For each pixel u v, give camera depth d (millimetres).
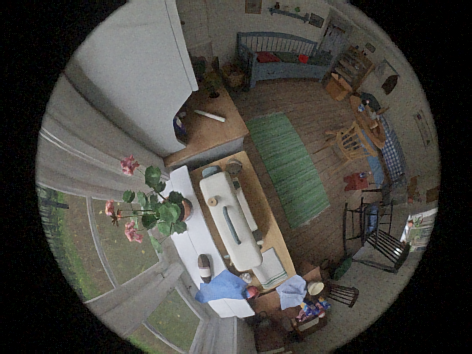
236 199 392
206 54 978
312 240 1240
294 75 1693
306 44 1378
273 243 589
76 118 80
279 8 566
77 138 99
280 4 503
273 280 519
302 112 1700
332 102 1835
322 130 1630
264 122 1617
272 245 586
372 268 579
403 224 533
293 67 1499
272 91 1800
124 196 275
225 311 398
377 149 1621
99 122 170
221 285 448
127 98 204
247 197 651
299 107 1727
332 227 1271
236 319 358
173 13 67
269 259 556
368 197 1359
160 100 280
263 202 645
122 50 82
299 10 552
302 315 392
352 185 1247
